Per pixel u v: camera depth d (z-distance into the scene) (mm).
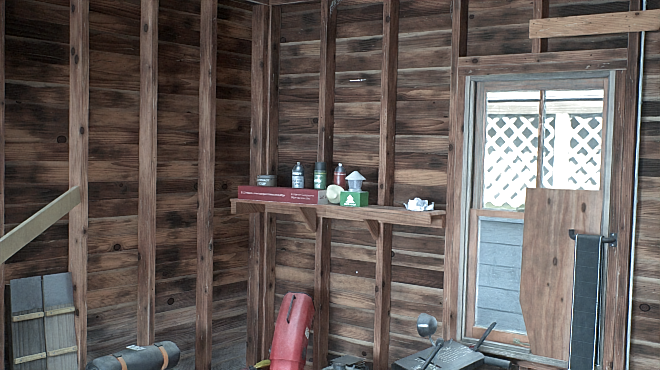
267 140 4458
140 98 3810
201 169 4142
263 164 4455
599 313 3306
